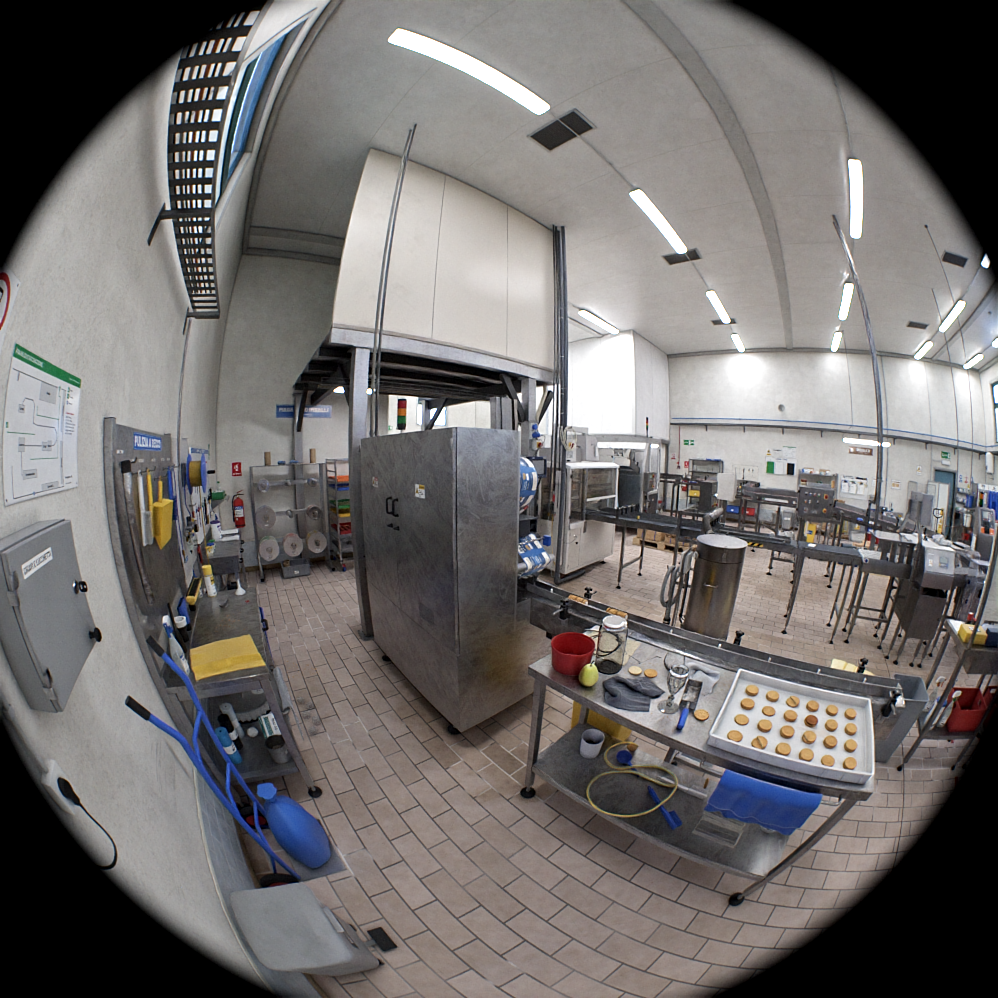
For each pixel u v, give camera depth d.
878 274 1.864
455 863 0.839
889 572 1.543
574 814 1.118
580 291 5.803
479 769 1.458
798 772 0.418
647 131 1.672
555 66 1.056
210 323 2.282
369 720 1.775
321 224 3.242
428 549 1.627
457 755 1.560
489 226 3.156
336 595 3.680
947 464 2.589
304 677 2.093
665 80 0.926
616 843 0.896
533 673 1.158
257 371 3.868
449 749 1.605
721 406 8.171
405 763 1.456
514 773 1.430
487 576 1.600
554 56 0.935
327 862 0.700
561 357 4.058
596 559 4.808
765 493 4.159
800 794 0.349
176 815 0.315
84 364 0.353
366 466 2.245
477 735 1.738
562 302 3.969
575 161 2.362
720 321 5.965
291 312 4.029
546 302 3.893
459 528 1.462
